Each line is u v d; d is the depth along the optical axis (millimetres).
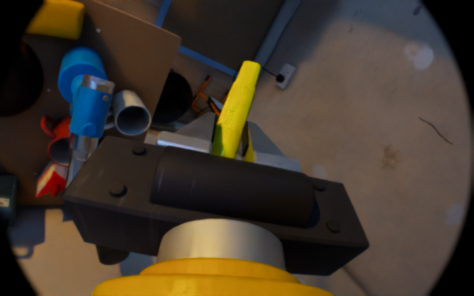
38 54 355
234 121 173
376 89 980
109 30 408
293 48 1348
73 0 337
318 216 96
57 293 406
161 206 80
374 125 980
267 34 1495
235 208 82
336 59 1137
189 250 67
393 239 876
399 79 905
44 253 463
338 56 1129
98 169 85
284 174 92
